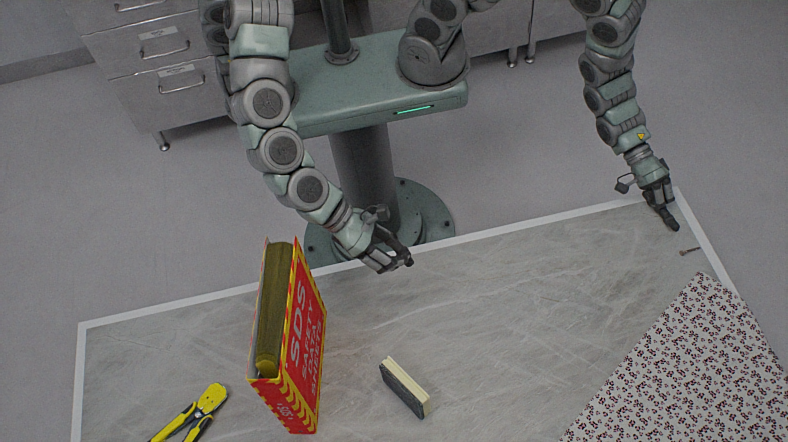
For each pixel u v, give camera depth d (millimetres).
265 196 2516
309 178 1045
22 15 2758
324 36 2994
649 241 1418
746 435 1178
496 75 2765
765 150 2433
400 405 1267
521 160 2505
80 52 2973
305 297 1189
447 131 2617
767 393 1215
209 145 2686
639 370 1261
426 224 2327
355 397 1283
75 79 2982
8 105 2927
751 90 2600
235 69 1006
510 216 2370
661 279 1365
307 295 1206
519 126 2599
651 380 1248
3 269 2433
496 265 1418
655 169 1365
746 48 2729
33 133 2814
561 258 1413
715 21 2833
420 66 1523
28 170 2698
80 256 2436
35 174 2682
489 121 2627
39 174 2680
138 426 1288
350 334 1358
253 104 995
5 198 2625
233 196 2529
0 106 2928
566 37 2856
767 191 2334
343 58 1642
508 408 1245
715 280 1352
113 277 2372
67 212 2557
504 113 2644
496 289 1386
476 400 1259
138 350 1379
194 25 2194
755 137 2471
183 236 2446
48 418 2096
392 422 1250
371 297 1401
